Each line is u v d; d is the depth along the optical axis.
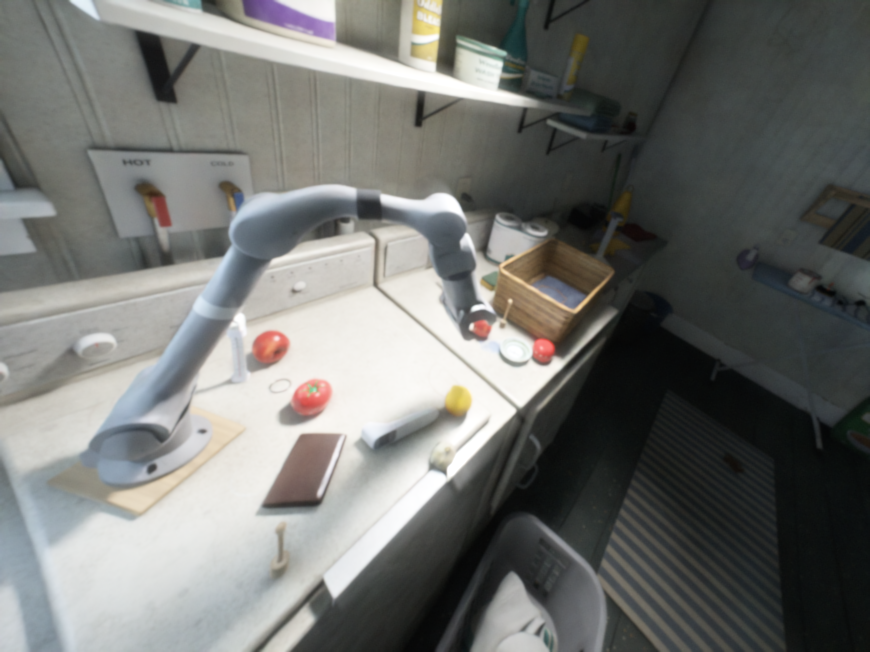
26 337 0.655
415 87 0.777
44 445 0.630
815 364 2.646
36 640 0.506
